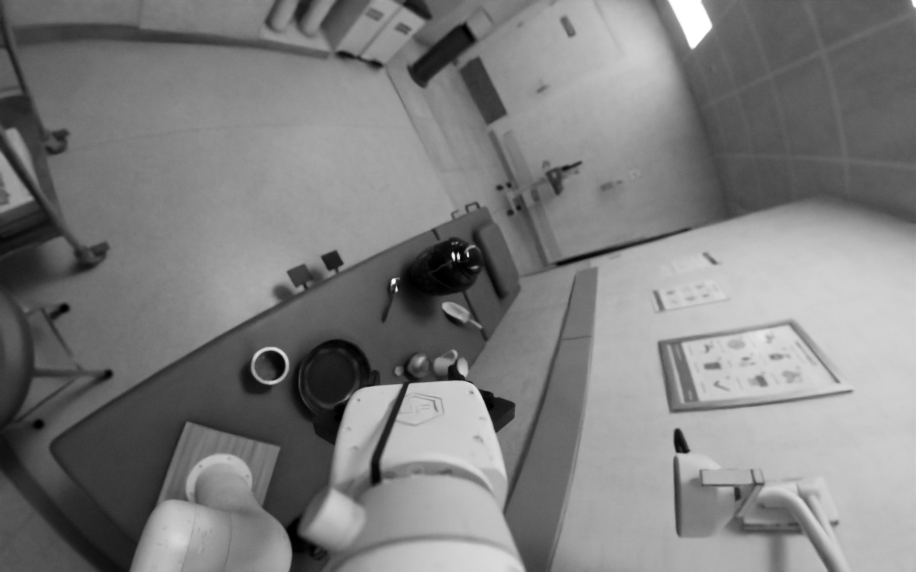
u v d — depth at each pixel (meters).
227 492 0.291
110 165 0.629
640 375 0.770
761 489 0.218
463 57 3.290
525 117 3.332
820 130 0.773
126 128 0.667
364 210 1.599
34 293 0.426
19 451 0.313
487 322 1.301
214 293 0.901
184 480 0.345
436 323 1.008
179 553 0.153
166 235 0.785
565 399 0.827
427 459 0.103
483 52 3.134
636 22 2.107
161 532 0.155
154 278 0.738
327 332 0.667
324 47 1.404
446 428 0.140
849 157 0.642
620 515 0.447
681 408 0.577
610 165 3.080
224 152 0.990
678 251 1.363
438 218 2.199
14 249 0.291
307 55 1.407
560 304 1.524
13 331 0.206
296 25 1.245
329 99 1.522
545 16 2.543
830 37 0.454
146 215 0.732
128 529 0.256
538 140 3.401
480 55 3.174
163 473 0.331
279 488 0.482
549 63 2.833
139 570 0.125
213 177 0.946
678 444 0.359
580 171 3.316
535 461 0.667
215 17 0.786
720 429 0.474
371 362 0.752
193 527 0.179
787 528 0.233
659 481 0.464
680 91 2.247
